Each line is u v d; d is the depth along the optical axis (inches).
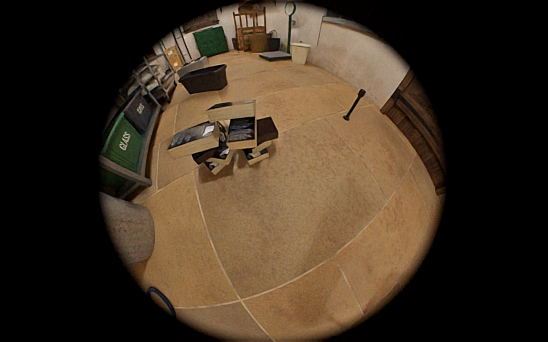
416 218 14.44
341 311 9.35
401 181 18.67
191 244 14.87
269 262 14.21
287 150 21.82
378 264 12.29
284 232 16.02
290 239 15.57
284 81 34.52
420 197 16.34
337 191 18.36
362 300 9.62
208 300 10.82
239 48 68.46
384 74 20.52
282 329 8.65
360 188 18.40
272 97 29.62
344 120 25.83
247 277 13.18
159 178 19.82
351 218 16.35
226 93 31.91
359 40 18.49
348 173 19.68
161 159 21.93
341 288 11.55
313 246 14.99
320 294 11.53
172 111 30.61
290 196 18.25
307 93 30.86
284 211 17.31
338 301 10.48
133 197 17.70
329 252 14.42
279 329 8.66
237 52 66.36
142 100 20.07
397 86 18.92
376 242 14.13
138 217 12.58
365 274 11.97
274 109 27.12
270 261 14.27
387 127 26.04
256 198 18.20
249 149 19.35
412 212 15.23
